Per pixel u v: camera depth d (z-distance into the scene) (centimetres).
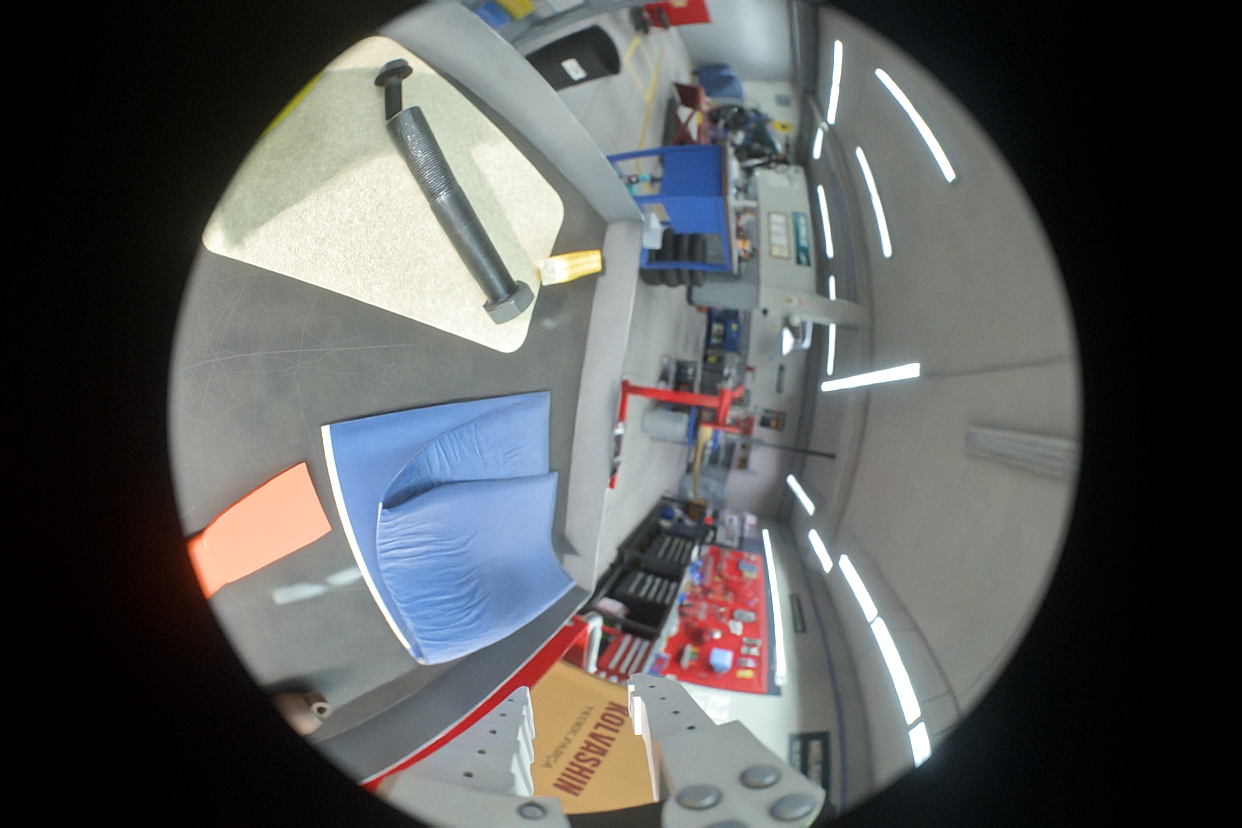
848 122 206.0
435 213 9.8
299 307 5.6
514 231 16.4
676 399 162.4
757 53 206.4
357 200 6.2
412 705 8.6
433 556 13.4
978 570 59.5
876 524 246.7
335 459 8.4
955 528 104.7
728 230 134.2
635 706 5.4
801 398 667.2
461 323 14.7
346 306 8.0
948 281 127.0
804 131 429.4
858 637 177.6
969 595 57.3
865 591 170.4
